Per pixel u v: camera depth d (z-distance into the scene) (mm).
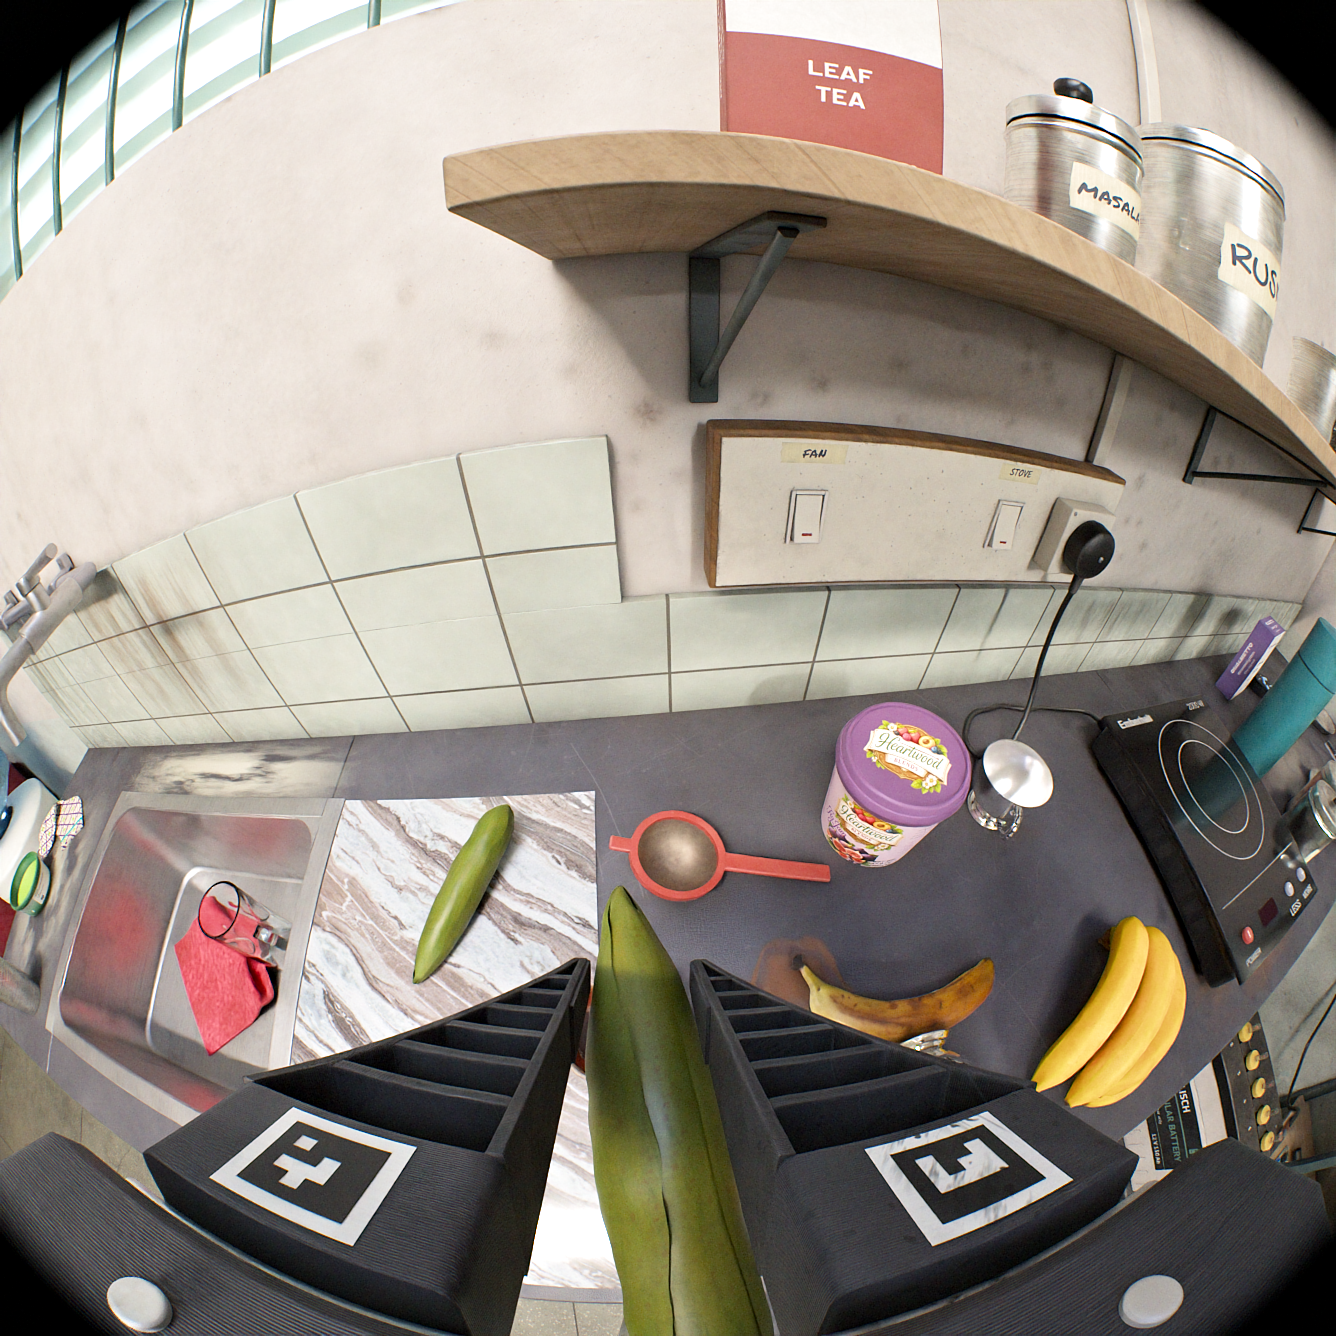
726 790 458
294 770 470
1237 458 308
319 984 303
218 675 416
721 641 464
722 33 59
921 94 63
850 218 98
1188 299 101
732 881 392
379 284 216
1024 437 332
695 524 386
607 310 260
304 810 429
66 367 139
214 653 394
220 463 272
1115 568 444
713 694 516
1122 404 283
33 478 185
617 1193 71
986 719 509
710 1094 94
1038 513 338
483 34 91
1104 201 74
